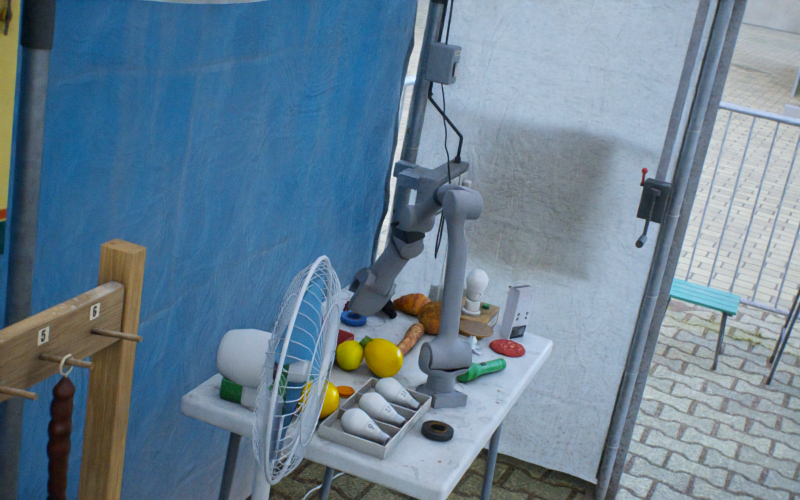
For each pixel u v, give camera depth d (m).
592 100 3.538
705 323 5.714
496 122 3.641
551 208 3.657
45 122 1.956
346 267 3.655
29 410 2.139
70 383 1.485
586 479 3.856
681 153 3.468
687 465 4.153
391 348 2.614
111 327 1.639
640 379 3.660
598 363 3.743
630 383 3.634
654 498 3.868
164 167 2.386
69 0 1.929
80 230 2.171
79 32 1.976
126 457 2.565
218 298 2.807
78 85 2.032
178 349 2.664
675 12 3.368
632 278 3.634
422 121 3.690
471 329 2.858
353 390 2.521
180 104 2.358
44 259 2.084
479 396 2.638
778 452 4.399
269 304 3.147
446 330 2.534
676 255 3.522
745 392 4.932
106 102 2.122
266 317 3.161
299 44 2.845
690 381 4.938
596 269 3.668
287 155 2.977
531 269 3.726
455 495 3.653
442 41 3.652
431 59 3.557
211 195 2.651
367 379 2.619
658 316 3.589
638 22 3.427
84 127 2.070
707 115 3.388
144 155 2.281
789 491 4.105
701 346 5.391
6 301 1.894
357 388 2.564
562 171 3.618
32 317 1.481
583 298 3.706
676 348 5.308
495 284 3.773
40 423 2.195
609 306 3.684
